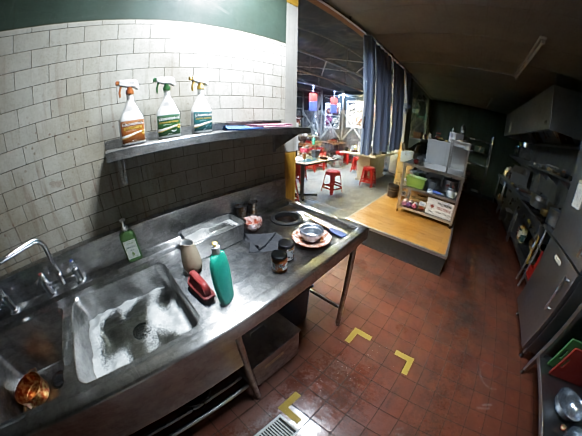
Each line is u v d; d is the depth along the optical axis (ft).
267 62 3.625
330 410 3.112
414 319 5.085
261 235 3.643
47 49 0.973
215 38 2.692
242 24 2.881
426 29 4.260
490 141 13.537
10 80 0.760
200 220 3.698
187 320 2.426
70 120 1.637
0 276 1.121
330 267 3.144
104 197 2.365
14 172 1.178
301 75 18.359
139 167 2.670
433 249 6.765
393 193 11.470
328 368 4.017
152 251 3.015
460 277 6.463
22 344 1.131
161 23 1.961
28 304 1.415
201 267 2.735
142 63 2.084
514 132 7.810
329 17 6.187
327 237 3.588
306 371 3.963
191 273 2.338
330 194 14.126
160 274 2.926
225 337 1.900
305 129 3.891
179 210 3.329
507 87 6.200
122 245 2.557
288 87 4.253
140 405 1.323
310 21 6.778
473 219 11.209
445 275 6.659
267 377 3.650
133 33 1.755
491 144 12.719
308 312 5.562
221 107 3.351
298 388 3.587
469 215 11.785
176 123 2.484
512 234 7.996
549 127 3.526
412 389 3.280
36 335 1.340
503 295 5.236
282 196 5.129
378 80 6.882
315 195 13.918
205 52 2.700
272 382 3.699
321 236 3.413
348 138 29.190
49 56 1.040
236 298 2.383
